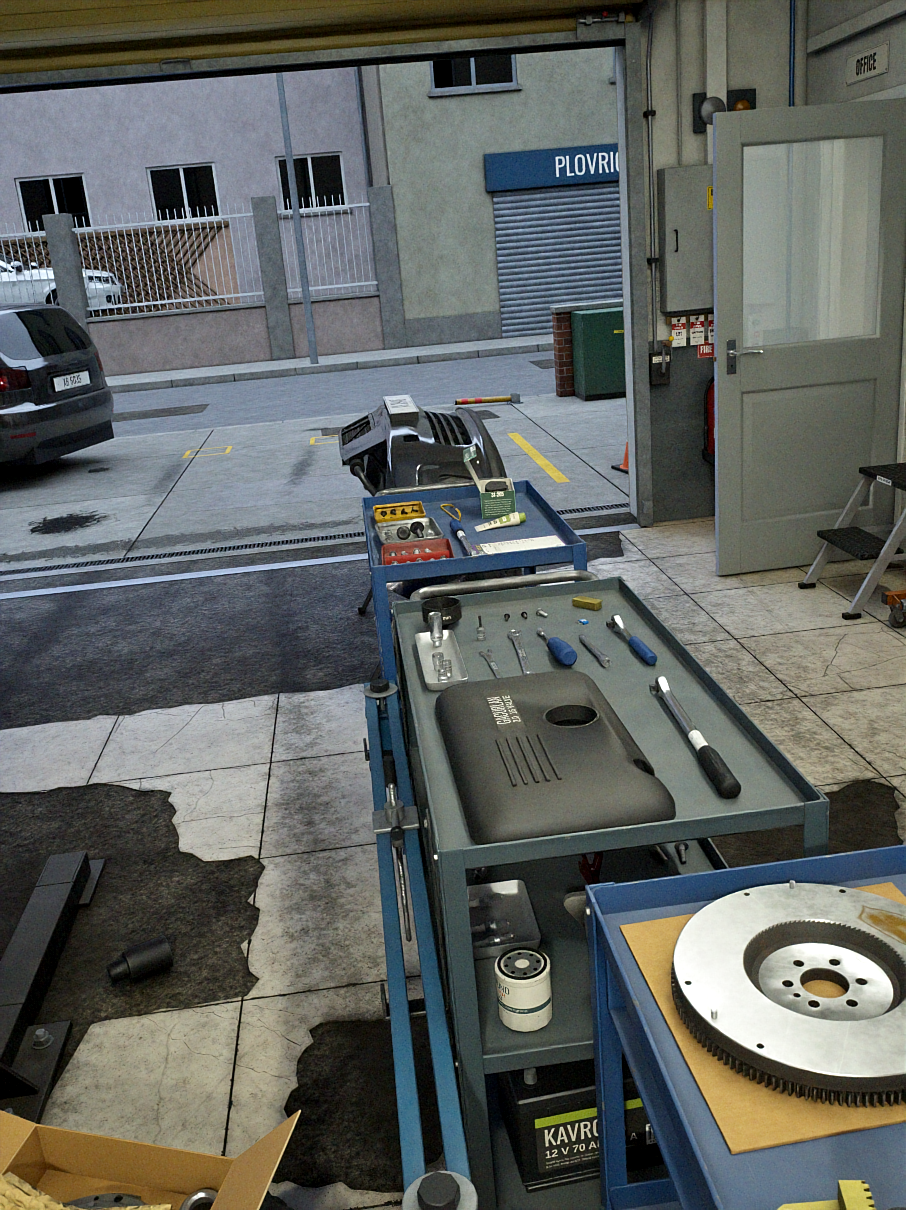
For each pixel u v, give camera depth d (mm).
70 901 2722
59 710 4123
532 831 1334
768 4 5263
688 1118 892
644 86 5319
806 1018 942
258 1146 1514
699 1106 904
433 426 4047
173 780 3456
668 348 5728
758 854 2767
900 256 4634
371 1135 1990
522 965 1461
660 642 1963
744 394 4737
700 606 4616
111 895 2846
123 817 3255
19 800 3424
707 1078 928
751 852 2779
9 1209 1474
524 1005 1440
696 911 1162
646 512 5885
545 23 5149
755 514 4912
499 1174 1633
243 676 4300
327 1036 2255
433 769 1558
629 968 1082
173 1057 2229
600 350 10601
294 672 4293
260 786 3363
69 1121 2083
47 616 5320
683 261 5476
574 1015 1489
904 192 4553
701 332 5688
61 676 4482
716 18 5212
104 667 4542
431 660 1973
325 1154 1957
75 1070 2217
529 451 8421
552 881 1806
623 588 2234
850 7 4869
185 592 5513
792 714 3526
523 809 1349
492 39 5146
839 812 2928
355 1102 2072
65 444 9053
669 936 1119
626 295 5839
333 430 10366
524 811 1347
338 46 5090
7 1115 1630
